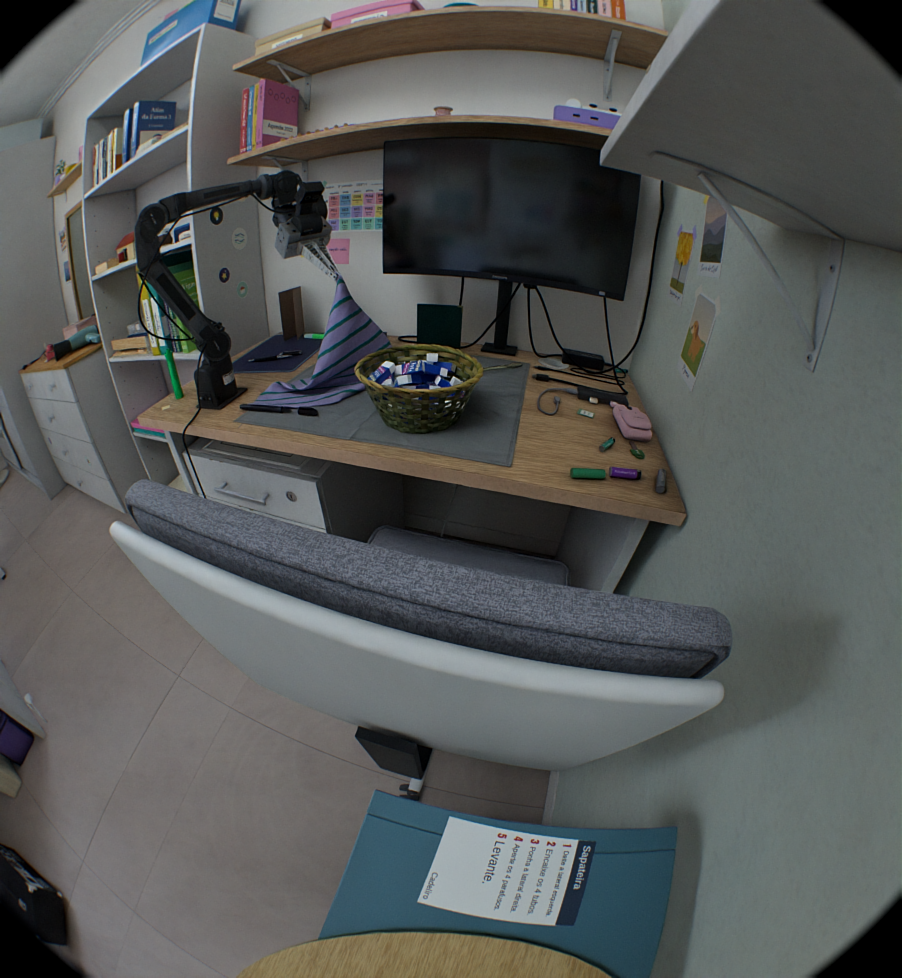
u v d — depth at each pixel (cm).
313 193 51.8
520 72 51.5
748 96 5.3
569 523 117.9
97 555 119.2
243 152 59.7
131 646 91.7
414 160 59.8
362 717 30.4
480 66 52.1
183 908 32.1
